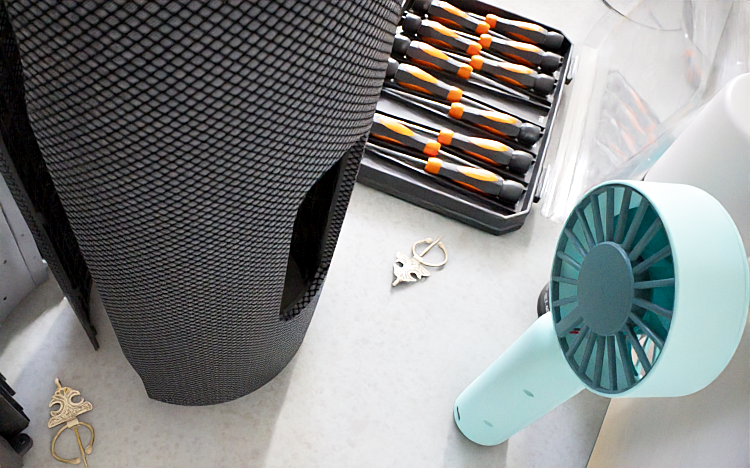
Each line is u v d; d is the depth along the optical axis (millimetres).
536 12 558
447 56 488
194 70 135
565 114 492
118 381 356
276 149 167
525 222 434
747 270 181
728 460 234
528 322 394
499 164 442
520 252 421
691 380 194
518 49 498
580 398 370
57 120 152
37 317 373
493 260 416
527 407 289
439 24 503
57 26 126
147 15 122
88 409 345
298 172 182
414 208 434
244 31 130
